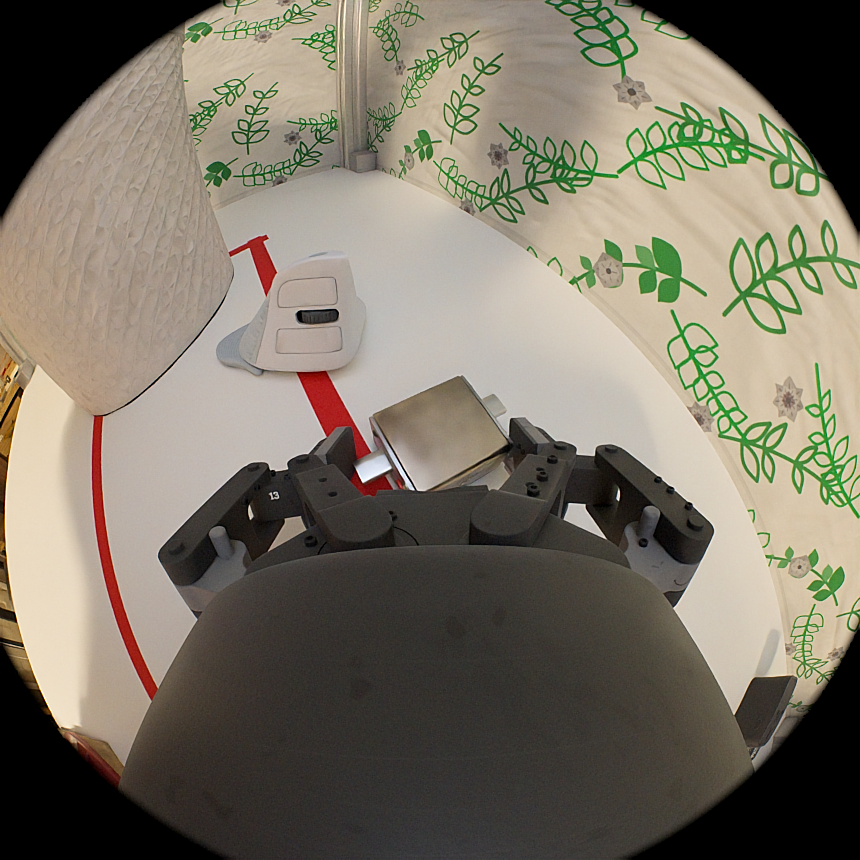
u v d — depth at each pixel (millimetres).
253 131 252
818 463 71
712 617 113
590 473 95
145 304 133
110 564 110
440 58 142
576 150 146
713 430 170
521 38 74
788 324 76
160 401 168
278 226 280
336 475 81
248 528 81
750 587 117
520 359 195
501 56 105
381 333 199
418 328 202
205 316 196
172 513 135
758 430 127
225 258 211
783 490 108
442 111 210
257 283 226
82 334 96
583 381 191
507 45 89
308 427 165
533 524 53
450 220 286
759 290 88
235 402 170
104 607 93
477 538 53
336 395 175
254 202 334
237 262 245
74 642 63
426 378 183
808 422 78
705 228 103
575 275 232
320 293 138
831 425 56
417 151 290
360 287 221
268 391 175
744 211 67
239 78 141
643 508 66
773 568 116
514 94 139
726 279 110
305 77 201
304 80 206
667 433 176
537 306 222
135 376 155
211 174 275
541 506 57
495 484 156
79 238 56
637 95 66
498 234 277
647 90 56
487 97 159
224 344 182
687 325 159
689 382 178
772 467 118
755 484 137
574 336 210
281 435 162
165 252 128
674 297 158
